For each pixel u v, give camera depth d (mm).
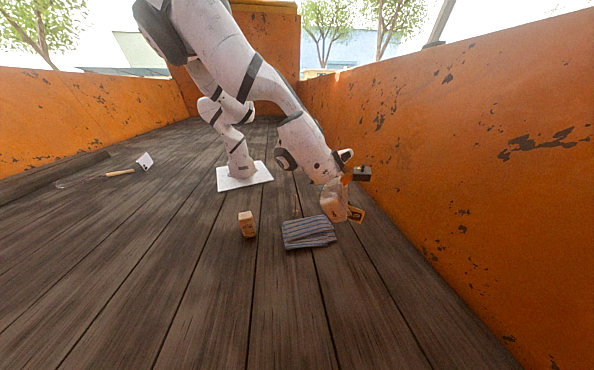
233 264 428
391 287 381
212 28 258
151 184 776
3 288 373
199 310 339
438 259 412
